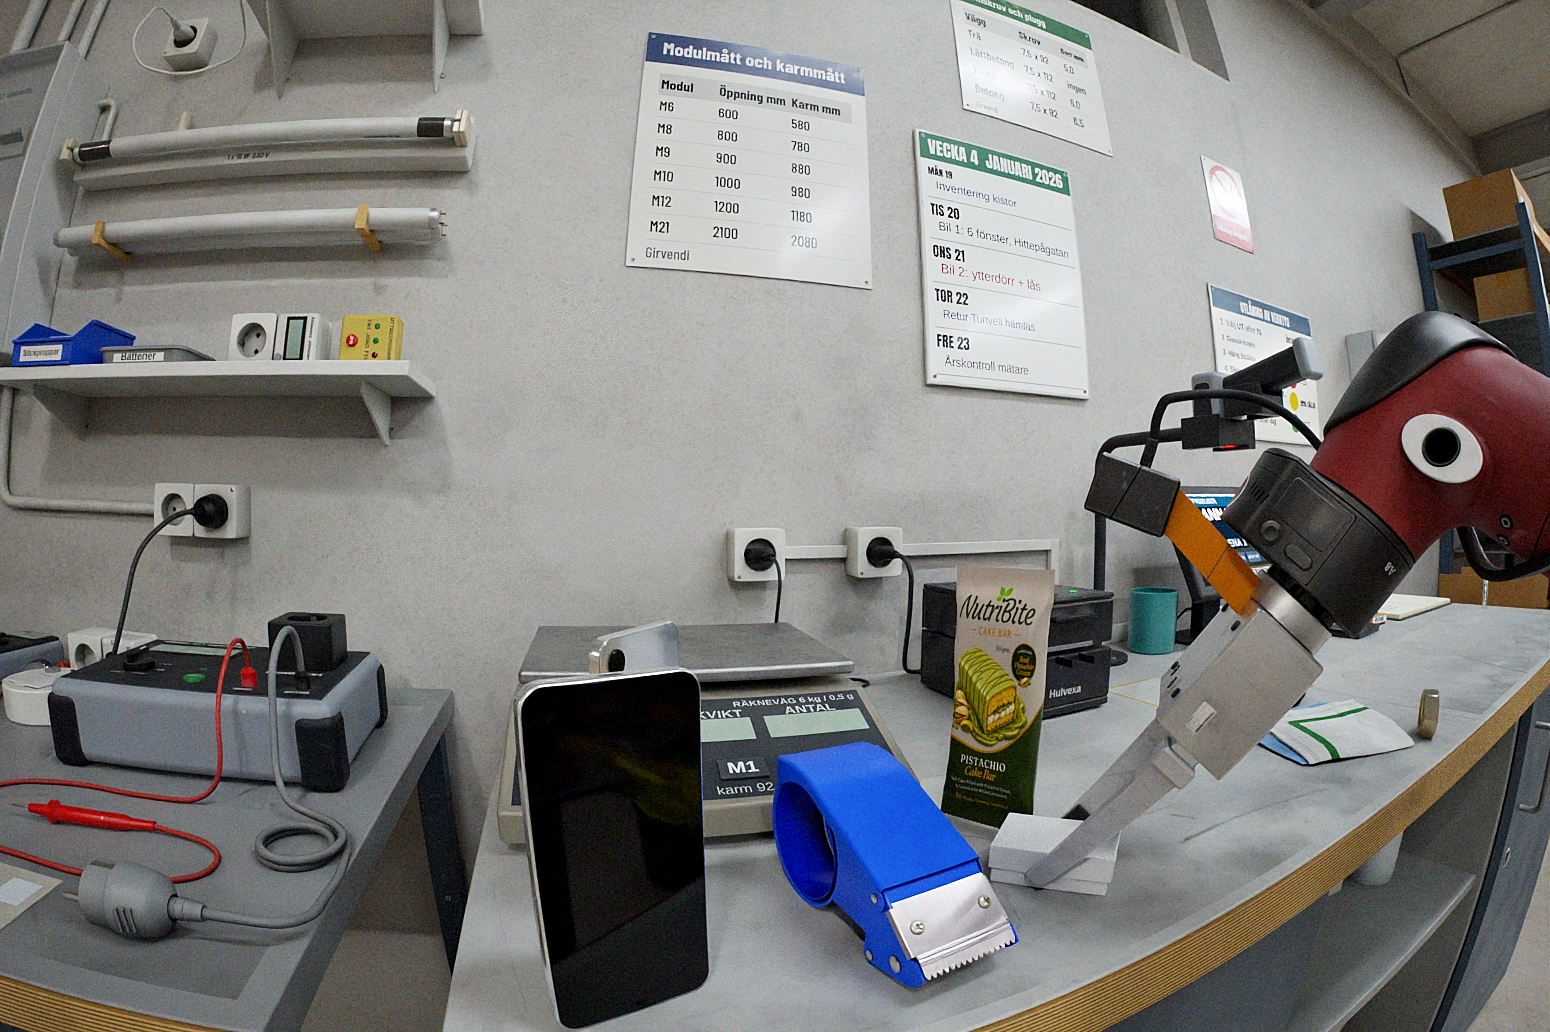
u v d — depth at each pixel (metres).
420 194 0.759
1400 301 1.525
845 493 0.917
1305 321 1.292
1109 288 1.085
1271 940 0.313
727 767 0.445
